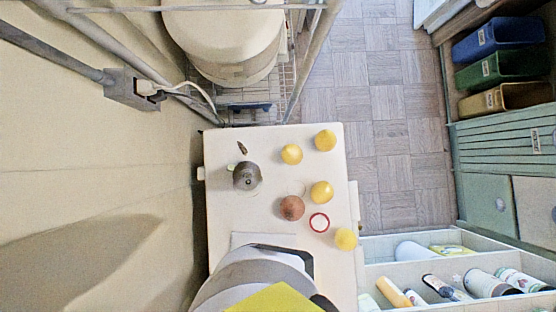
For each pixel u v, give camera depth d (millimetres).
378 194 1550
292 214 516
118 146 365
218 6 256
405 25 1652
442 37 1555
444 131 1615
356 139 1567
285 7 263
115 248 343
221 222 570
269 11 481
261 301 69
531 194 1097
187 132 688
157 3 540
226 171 580
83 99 301
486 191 1325
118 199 357
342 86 1587
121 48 339
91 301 293
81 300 278
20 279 213
